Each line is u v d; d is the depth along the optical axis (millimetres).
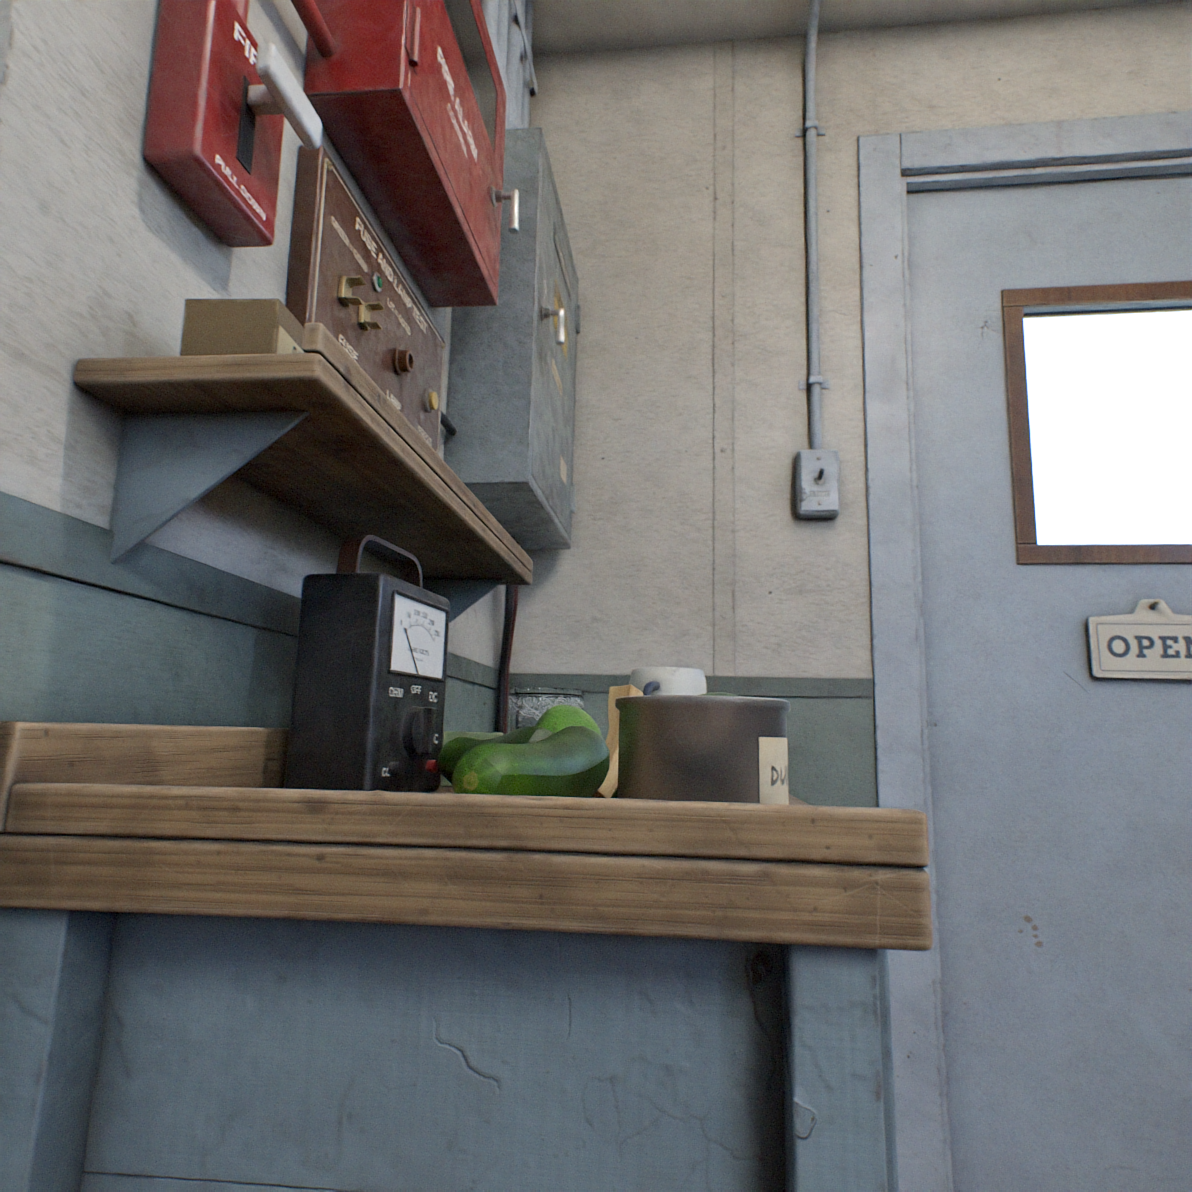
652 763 389
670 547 1444
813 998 332
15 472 398
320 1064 383
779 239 1520
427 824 352
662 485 1465
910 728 1339
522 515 1210
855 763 1347
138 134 487
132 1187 383
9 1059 365
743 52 1594
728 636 1403
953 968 1318
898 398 1435
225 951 397
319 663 594
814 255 1484
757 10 1537
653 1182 359
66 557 425
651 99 1599
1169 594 1378
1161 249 1479
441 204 820
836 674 1375
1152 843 1317
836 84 1560
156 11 504
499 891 343
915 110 1533
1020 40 1532
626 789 401
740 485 1449
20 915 375
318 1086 382
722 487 1449
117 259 468
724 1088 362
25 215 405
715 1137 359
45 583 416
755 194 1541
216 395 441
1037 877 1327
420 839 351
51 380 420
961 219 1531
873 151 1520
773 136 1556
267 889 354
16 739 381
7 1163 357
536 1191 364
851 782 1343
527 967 380
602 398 1506
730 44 1596
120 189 471
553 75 1633
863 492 1422
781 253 1515
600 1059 370
